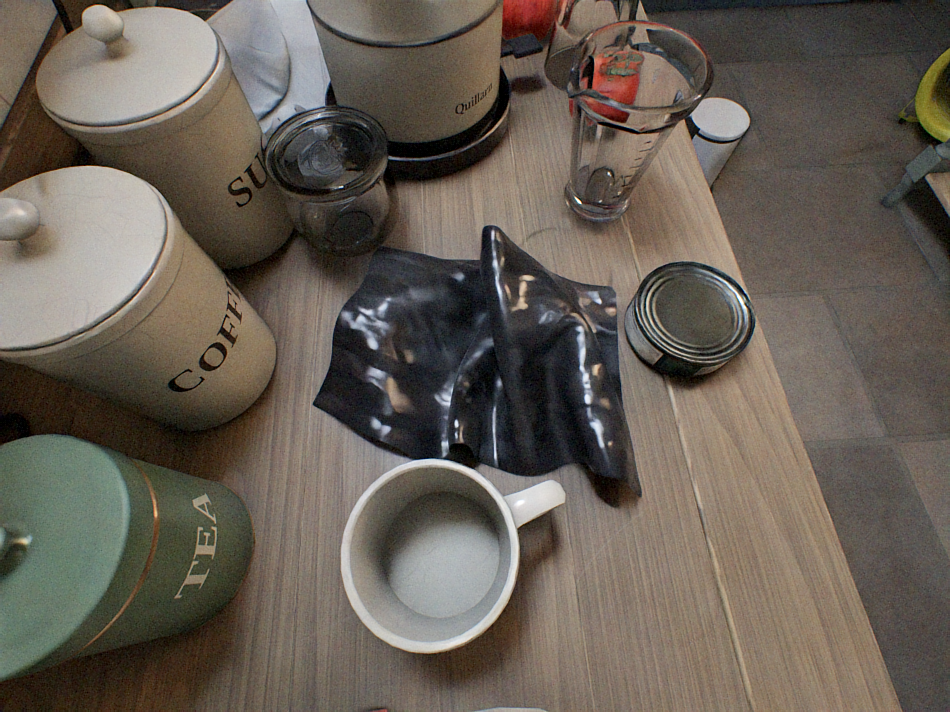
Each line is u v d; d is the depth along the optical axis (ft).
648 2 6.505
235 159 1.040
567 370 1.001
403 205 1.377
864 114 5.732
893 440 4.088
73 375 0.762
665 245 1.299
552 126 1.500
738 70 6.112
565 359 1.014
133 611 0.675
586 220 1.341
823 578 0.951
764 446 1.064
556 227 1.333
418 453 1.056
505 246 1.045
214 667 0.909
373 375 1.070
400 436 1.045
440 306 1.145
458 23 1.088
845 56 6.190
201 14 1.619
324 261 1.300
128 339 0.741
